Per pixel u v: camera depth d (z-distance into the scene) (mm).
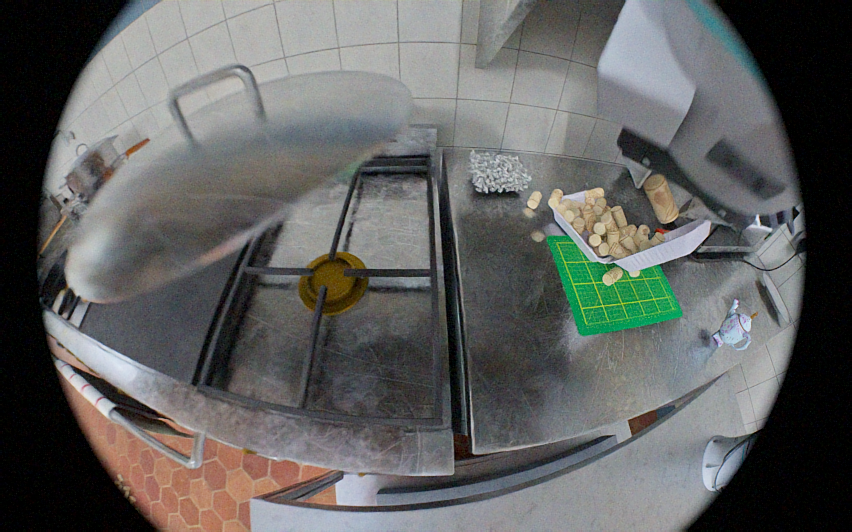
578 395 292
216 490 654
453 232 500
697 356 293
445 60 520
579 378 308
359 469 259
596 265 437
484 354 343
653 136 70
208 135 128
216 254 76
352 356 376
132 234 74
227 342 374
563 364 325
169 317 353
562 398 293
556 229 502
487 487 629
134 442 653
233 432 268
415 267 488
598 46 438
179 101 503
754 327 294
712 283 394
